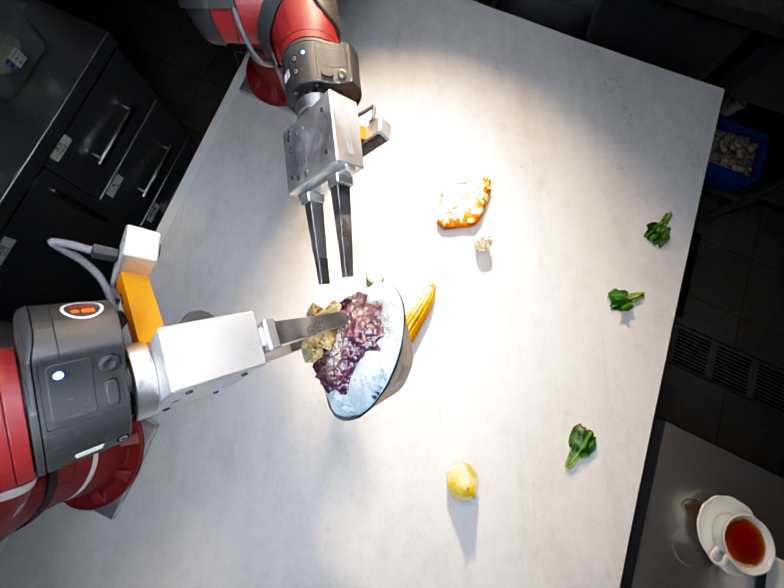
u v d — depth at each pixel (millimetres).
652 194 879
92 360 230
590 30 1354
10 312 1123
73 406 227
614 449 767
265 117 941
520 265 850
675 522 799
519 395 792
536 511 746
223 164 917
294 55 428
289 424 790
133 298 292
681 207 870
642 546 791
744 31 1150
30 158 1012
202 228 884
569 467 752
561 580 721
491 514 747
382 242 867
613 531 736
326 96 412
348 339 410
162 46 2098
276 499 761
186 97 2028
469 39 976
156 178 1461
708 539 783
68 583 739
